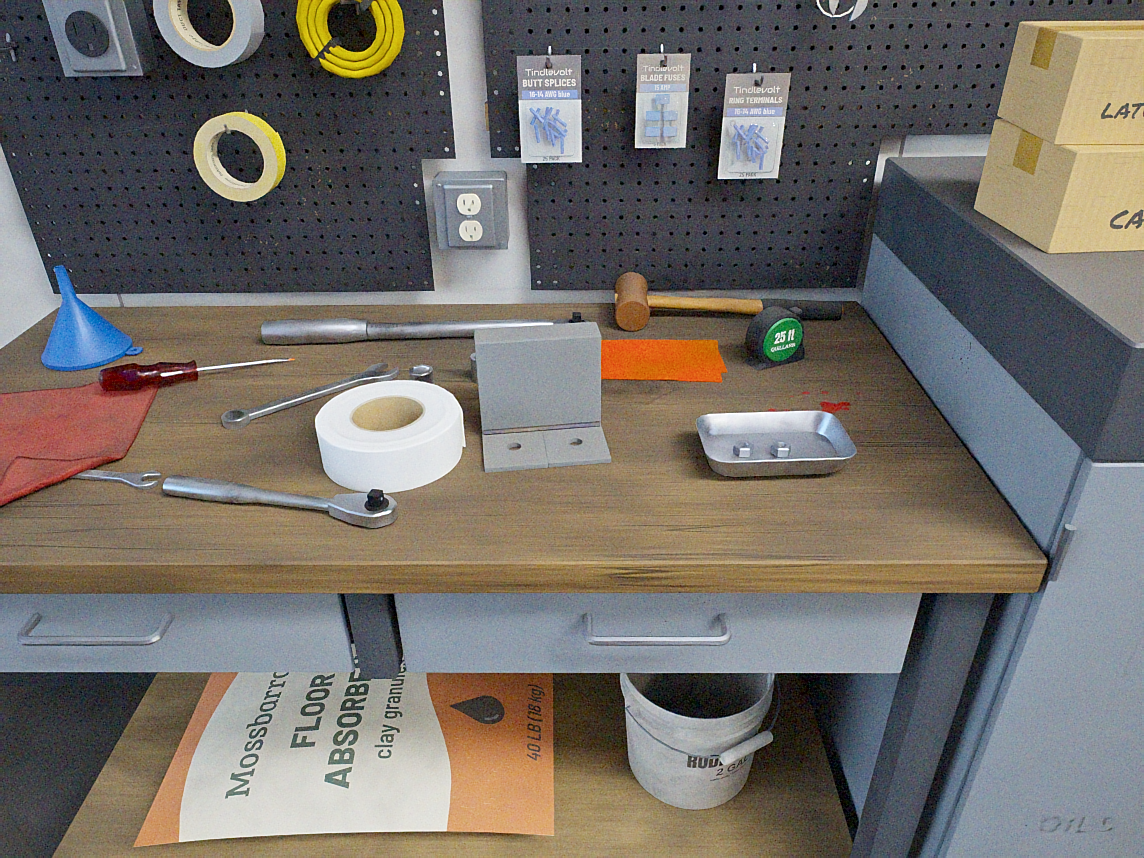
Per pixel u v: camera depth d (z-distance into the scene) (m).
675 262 1.286
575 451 0.933
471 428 0.991
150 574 0.794
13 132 1.199
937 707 0.918
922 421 0.990
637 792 1.366
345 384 1.076
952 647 0.870
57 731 1.727
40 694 1.812
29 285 1.347
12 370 1.142
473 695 1.397
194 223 1.265
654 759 1.299
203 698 1.460
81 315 1.141
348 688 1.402
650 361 1.129
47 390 1.087
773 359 1.105
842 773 1.413
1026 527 0.820
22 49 1.142
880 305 1.222
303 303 1.356
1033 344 0.802
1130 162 0.793
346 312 1.299
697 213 1.246
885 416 1.001
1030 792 0.948
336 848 1.290
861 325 1.229
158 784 1.392
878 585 0.788
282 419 1.016
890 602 0.847
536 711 1.412
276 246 1.282
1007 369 0.852
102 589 0.805
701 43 1.125
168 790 1.299
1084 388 0.721
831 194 1.228
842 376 1.092
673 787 1.312
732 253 1.277
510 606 0.857
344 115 1.180
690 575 0.785
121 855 1.285
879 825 1.031
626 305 1.198
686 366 1.116
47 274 1.311
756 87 1.119
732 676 1.428
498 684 1.429
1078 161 0.790
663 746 1.266
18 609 0.870
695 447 0.948
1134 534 0.755
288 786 1.259
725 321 1.249
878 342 1.178
